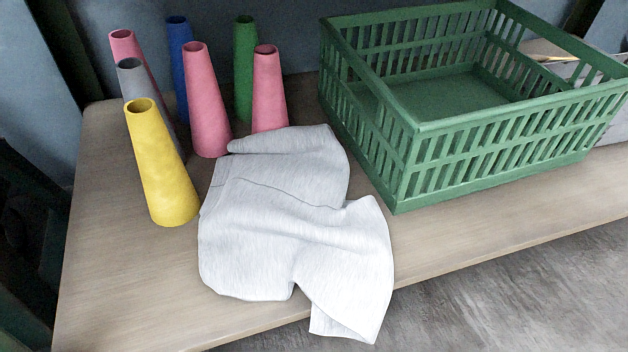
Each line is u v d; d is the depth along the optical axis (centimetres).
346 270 45.9
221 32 72.0
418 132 42.5
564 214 55.2
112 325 41.2
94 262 46.5
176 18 57.1
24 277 49.8
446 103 72.9
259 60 50.5
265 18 73.0
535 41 94.7
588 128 60.9
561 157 60.0
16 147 74.3
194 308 42.9
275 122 56.6
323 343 62.2
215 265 44.4
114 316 41.9
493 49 75.1
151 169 44.4
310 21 76.4
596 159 64.1
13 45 62.4
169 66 73.2
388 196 53.3
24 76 66.1
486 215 54.4
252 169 53.8
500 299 69.1
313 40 79.5
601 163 63.4
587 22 95.3
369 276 45.3
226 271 44.1
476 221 53.6
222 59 75.8
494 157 52.7
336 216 49.4
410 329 64.4
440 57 76.2
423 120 68.7
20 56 63.8
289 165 54.9
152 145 42.5
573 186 59.3
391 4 79.8
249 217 47.3
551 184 59.4
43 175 65.2
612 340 64.7
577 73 60.5
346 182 54.8
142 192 54.6
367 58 69.8
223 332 41.2
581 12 95.8
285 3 72.3
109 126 64.6
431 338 63.5
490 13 73.2
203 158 60.1
